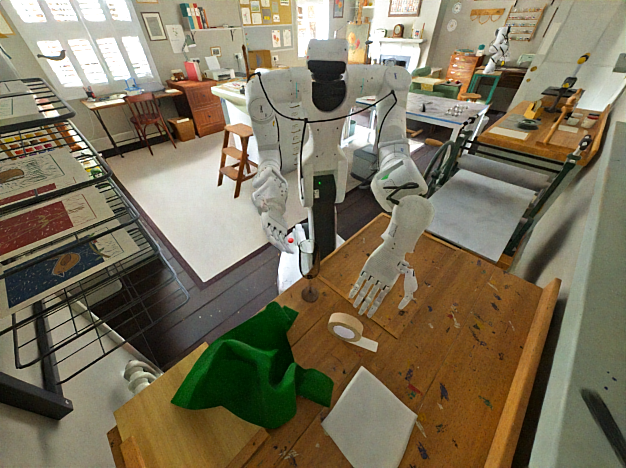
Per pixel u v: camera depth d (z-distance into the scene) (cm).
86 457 47.1
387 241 52.2
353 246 91.4
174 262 204.6
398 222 49.6
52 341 56.6
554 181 104.1
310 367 60.1
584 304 18.8
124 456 46.1
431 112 249.4
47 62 306.2
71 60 319.2
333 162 100.5
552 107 195.6
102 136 379.7
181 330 159.6
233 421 51.3
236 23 437.9
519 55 449.4
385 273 55.0
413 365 60.0
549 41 273.1
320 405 54.1
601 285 20.0
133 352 111.5
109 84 355.1
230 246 217.0
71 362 62.9
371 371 59.1
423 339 64.7
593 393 14.4
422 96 298.8
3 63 111.8
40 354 53.8
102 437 55.3
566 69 272.8
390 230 51.4
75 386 58.1
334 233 123.8
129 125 397.1
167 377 57.8
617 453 12.4
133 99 320.8
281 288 138.1
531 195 118.2
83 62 328.0
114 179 242.9
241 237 225.7
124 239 50.4
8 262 57.0
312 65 73.5
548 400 15.4
